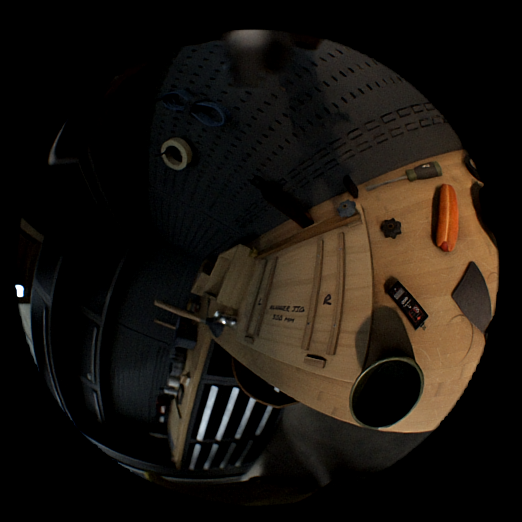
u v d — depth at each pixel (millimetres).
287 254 436
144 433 490
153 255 1084
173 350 1007
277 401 390
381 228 207
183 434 458
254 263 630
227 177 428
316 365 205
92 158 139
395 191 205
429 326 95
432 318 95
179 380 851
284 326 321
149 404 728
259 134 268
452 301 69
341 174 303
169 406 833
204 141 305
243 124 246
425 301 115
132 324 887
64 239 295
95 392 342
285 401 391
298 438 656
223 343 554
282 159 324
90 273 613
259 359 355
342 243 271
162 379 902
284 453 582
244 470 474
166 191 544
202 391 658
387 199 223
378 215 238
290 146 281
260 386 525
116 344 754
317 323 256
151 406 730
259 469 492
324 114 172
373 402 92
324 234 340
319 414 723
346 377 158
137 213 698
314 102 152
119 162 279
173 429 542
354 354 169
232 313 604
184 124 246
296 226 491
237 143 303
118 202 429
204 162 380
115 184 338
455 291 68
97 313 606
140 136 259
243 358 409
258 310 433
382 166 220
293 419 842
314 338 245
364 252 230
